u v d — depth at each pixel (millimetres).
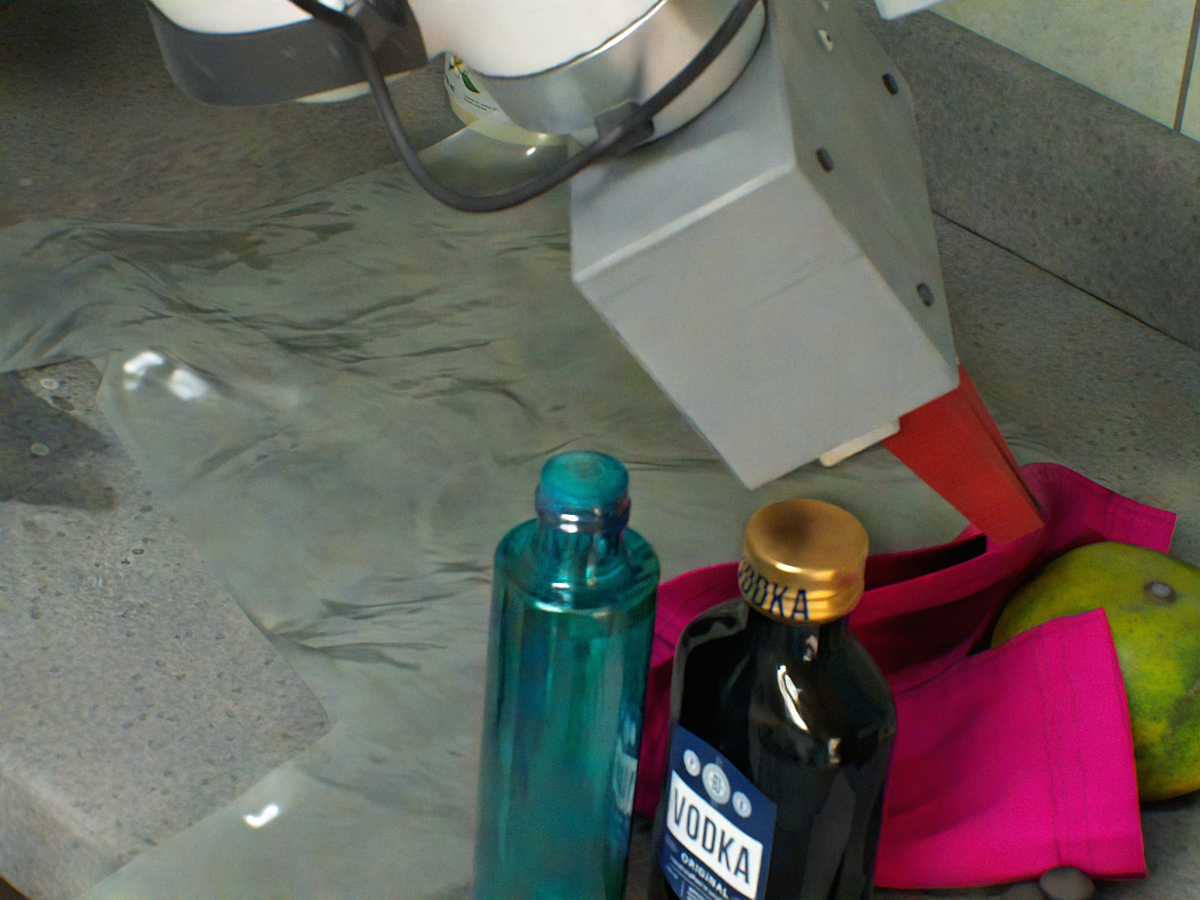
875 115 913
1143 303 1228
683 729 917
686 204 834
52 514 1096
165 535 1092
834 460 882
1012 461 974
